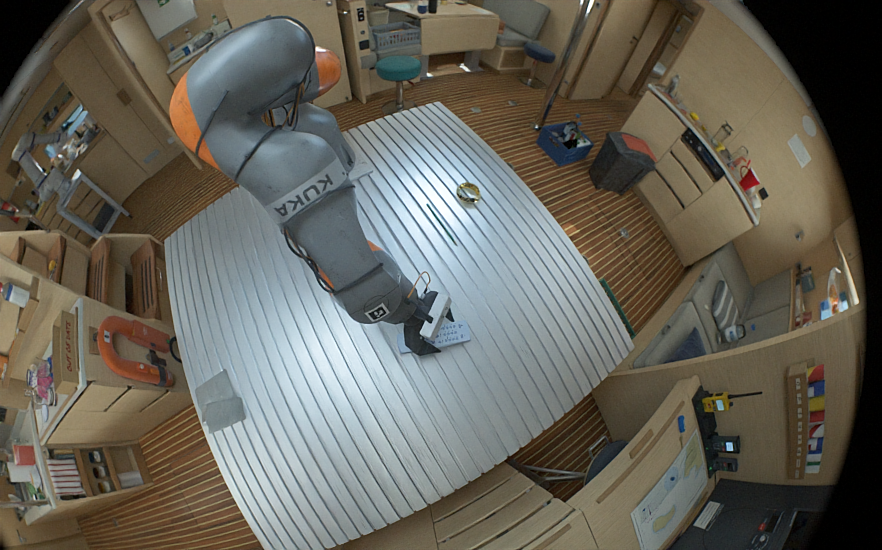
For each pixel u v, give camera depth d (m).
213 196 1.726
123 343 0.793
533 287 0.751
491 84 2.063
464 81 2.063
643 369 0.914
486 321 0.715
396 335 0.708
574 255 0.766
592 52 1.386
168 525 1.107
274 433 0.645
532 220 0.795
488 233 0.781
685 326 0.954
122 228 1.727
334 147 0.725
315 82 0.439
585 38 1.291
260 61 0.190
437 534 0.848
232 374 0.682
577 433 1.296
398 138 0.888
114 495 0.810
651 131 1.210
